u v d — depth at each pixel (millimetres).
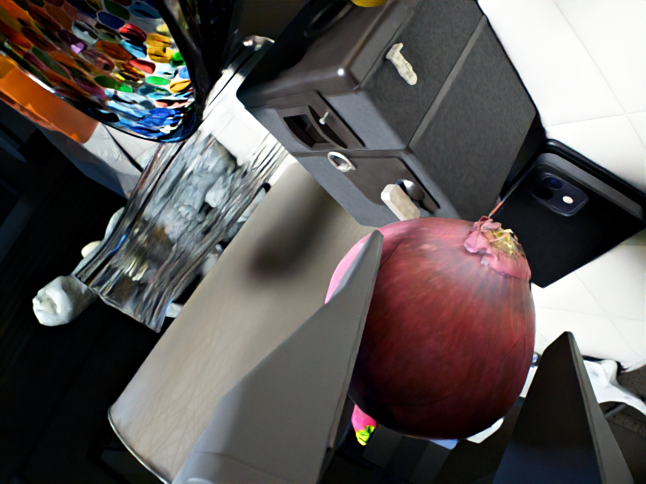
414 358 133
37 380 2856
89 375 3176
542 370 155
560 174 273
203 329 412
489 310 134
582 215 294
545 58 233
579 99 242
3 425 2692
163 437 362
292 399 92
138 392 408
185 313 448
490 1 221
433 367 132
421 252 143
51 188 2252
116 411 416
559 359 149
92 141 832
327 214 446
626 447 2552
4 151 2065
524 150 305
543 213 315
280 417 88
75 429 3041
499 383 134
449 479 2654
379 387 139
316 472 83
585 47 212
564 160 275
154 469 349
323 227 440
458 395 133
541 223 326
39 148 1765
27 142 1760
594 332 477
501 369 134
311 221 443
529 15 215
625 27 189
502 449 2674
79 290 480
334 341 106
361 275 126
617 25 191
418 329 133
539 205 310
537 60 237
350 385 149
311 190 462
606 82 222
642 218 265
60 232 2424
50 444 3019
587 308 442
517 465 144
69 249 2556
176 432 362
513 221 343
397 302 137
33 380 2821
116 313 3323
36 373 2826
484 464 2657
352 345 108
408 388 135
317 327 107
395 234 154
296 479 80
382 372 137
